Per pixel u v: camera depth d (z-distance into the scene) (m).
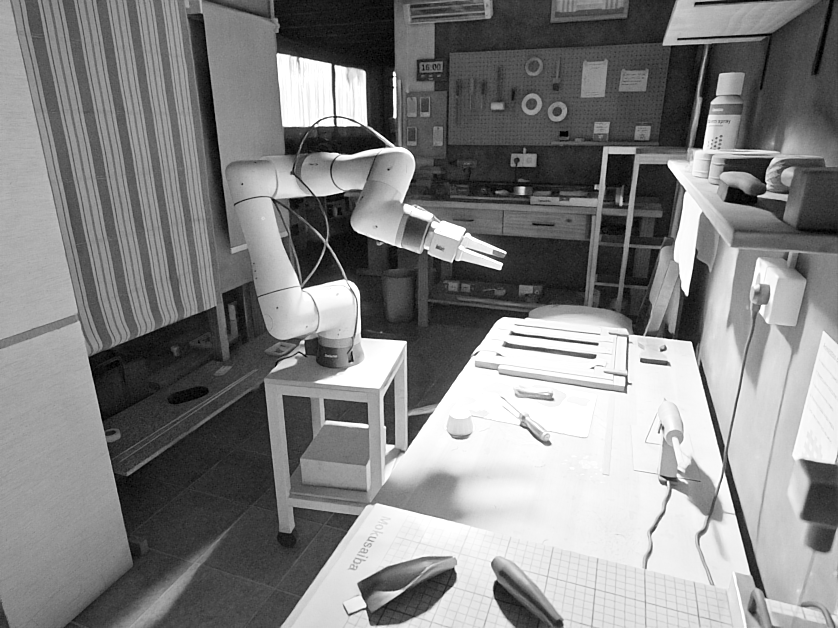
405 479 1.157
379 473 1.681
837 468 0.287
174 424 2.042
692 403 1.466
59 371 1.467
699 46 3.227
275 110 2.643
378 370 1.698
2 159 1.274
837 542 0.695
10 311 1.330
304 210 6.233
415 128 4.053
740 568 0.922
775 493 0.950
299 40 7.492
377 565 0.625
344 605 0.573
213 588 1.700
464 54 3.784
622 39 3.453
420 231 1.323
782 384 0.983
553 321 2.020
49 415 1.455
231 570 1.768
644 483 1.141
